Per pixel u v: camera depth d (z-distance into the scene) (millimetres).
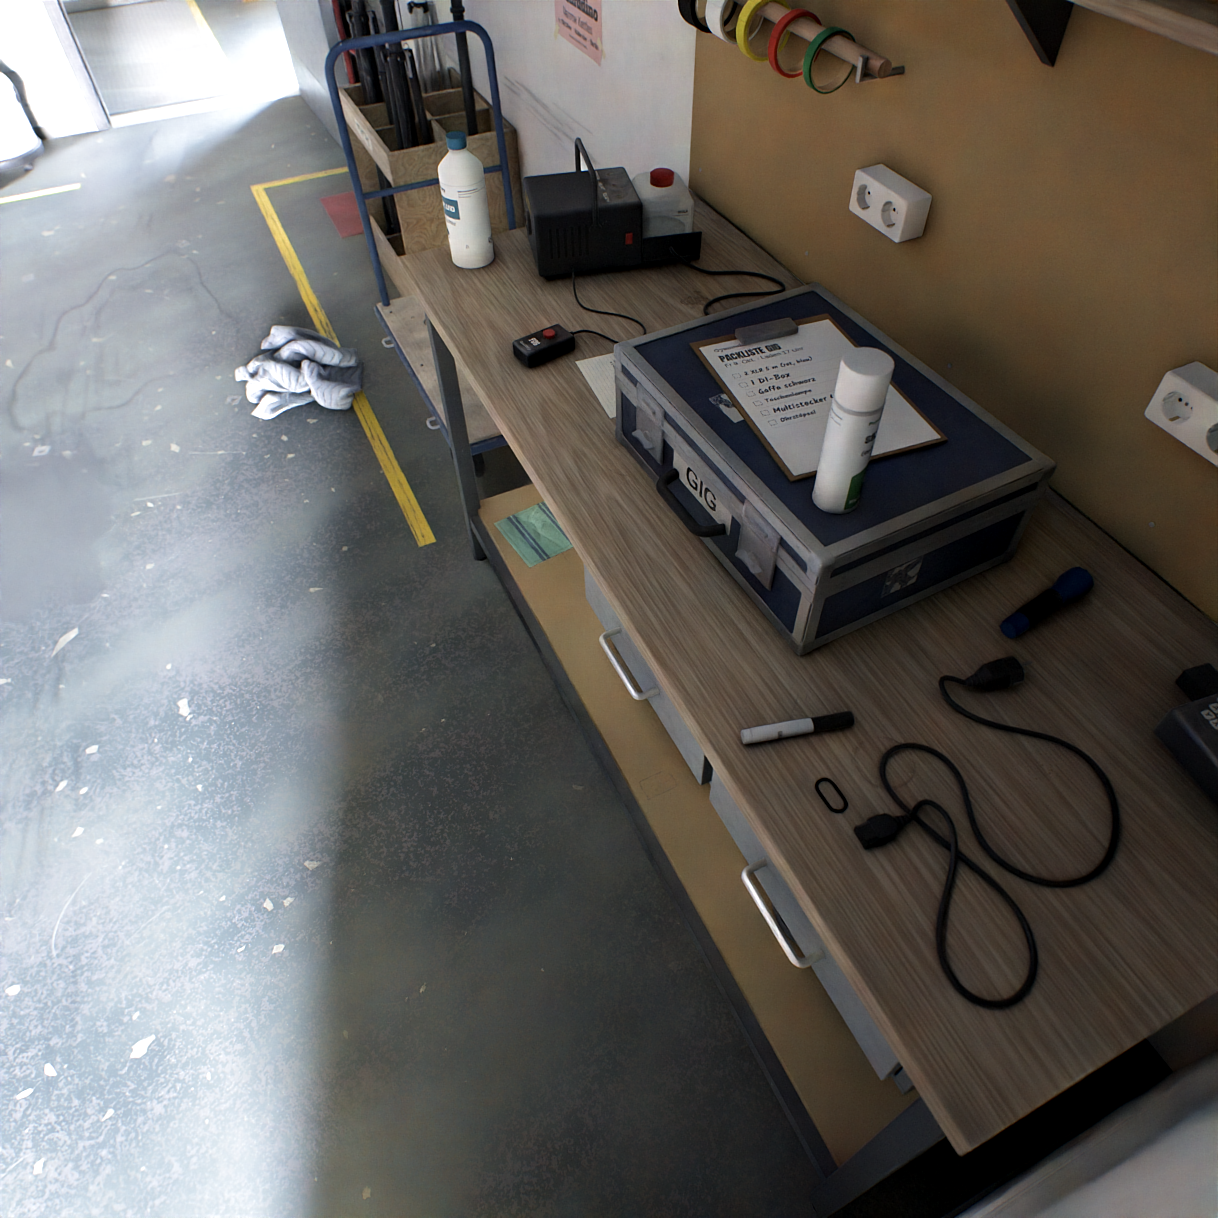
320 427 2852
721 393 1203
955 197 1302
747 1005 1517
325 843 1905
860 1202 1471
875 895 917
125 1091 1594
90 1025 1669
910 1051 820
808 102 1526
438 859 1878
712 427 1155
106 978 1725
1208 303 1016
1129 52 1001
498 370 1541
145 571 2442
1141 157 1029
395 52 2645
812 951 1009
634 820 1747
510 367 1546
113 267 3548
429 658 2231
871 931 893
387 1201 1480
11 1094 1594
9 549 2502
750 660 1119
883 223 1391
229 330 3234
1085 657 1116
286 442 2804
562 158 2631
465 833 1916
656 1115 1558
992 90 1182
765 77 1610
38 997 1703
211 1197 1487
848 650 1128
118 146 4325
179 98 4726
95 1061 1628
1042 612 1134
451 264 1785
